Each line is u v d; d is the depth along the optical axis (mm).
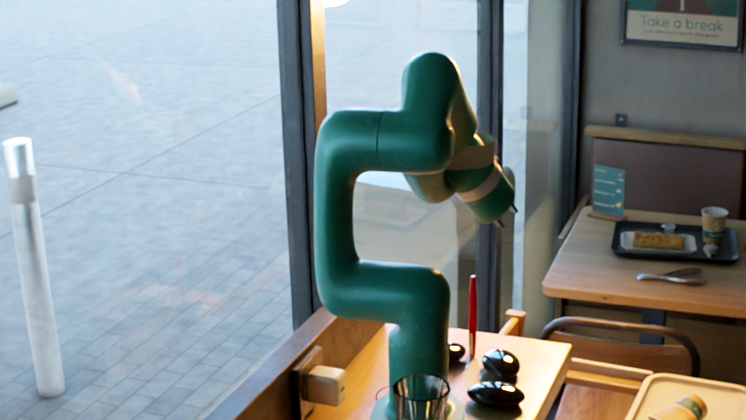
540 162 3918
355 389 1655
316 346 1586
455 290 3164
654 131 3687
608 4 3635
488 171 1562
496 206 1598
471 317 1727
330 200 1350
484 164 1555
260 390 1443
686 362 2345
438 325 1364
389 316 1367
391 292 1355
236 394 1433
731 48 3502
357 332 1752
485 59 2696
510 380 1668
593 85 3749
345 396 1562
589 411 2740
